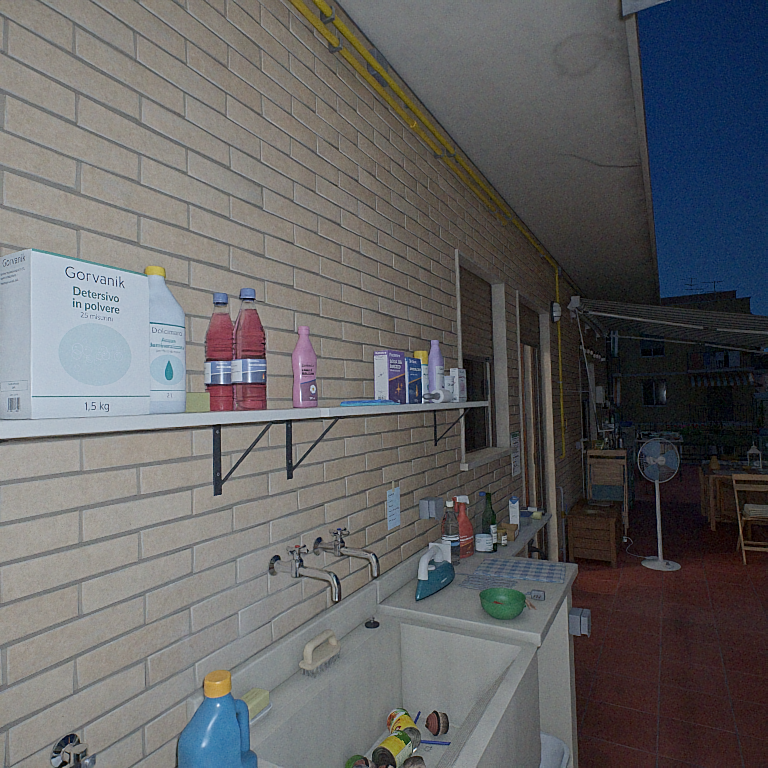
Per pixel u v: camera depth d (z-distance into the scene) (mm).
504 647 1573
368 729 1534
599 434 8020
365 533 1847
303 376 1429
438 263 2548
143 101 1117
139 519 1066
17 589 863
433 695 1678
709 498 6168
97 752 975
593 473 6320
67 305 758
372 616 1728
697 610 3907
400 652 1730
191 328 1207
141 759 1053
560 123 2677
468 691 1623
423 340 2353
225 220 1312
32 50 920
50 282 738
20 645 864
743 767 2263
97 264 802
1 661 842
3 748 836
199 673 1182
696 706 2711
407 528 2133
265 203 1446
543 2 1853
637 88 2351
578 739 2476
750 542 5200
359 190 1905
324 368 1663
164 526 1117
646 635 3524
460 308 2751
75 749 892
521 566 2205
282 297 1494
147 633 1072
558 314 4974
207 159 1273
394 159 2170
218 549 1246
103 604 991
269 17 1495
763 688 2859
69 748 903
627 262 5523
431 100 2441
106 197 1031
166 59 1173
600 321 7320
